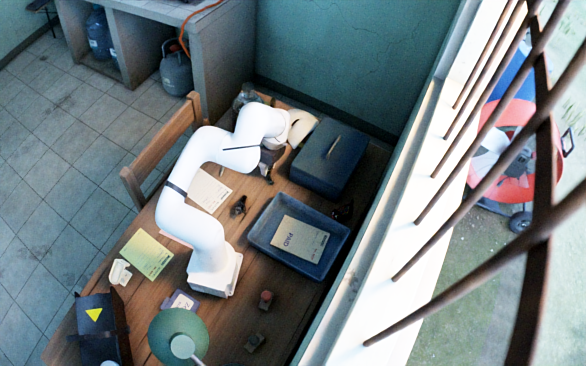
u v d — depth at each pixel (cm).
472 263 195.6
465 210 34.0
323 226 110.5
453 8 146.6
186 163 79.6
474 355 165.0
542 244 16.9
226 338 88.7
